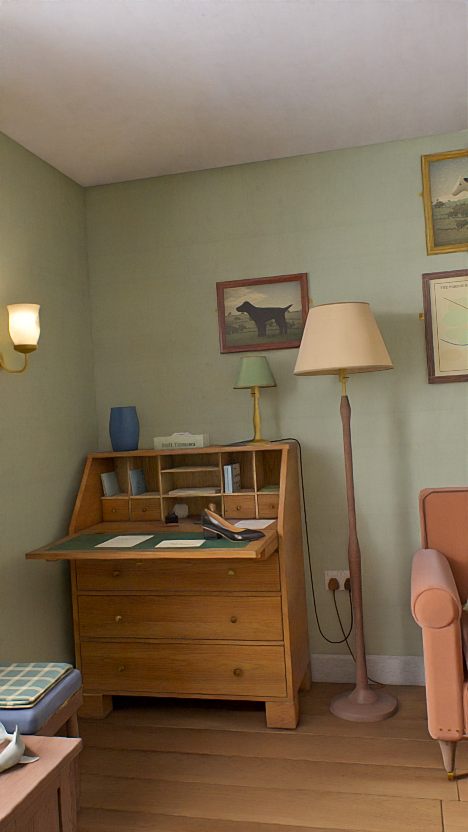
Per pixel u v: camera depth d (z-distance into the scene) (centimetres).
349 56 233.9
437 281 304.4
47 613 287.9
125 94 251.4
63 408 312.1
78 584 293.8
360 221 313.8
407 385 308.8
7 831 139.0
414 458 308.0
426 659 224.9
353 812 212.5
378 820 207.6
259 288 324.2
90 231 345.8
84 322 338.0
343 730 267.4
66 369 317.1
